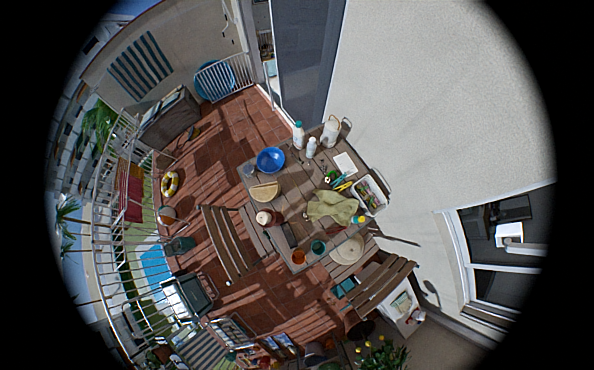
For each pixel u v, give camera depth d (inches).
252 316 37.55
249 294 41.60
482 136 5.01
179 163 60.75
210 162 60.80
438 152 12.36
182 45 31.77
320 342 32.53
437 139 11.69
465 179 9.08
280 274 45.45
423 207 18.83
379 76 14.57
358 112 23.80
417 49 6.76
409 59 8.68
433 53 5.43
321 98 35.87
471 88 3.90
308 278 45.06
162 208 41.86
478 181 7.00
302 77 36.71
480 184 6.74
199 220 51.14
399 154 19.98
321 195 26.66
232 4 24.81
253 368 20.96
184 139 66.52
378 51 11.46
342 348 26.79
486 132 4.32
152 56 20.09
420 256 22.74
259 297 41.41
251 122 68.99
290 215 25.72
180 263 42.88
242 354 25.24
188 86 58.78
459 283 10.73
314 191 26.65
